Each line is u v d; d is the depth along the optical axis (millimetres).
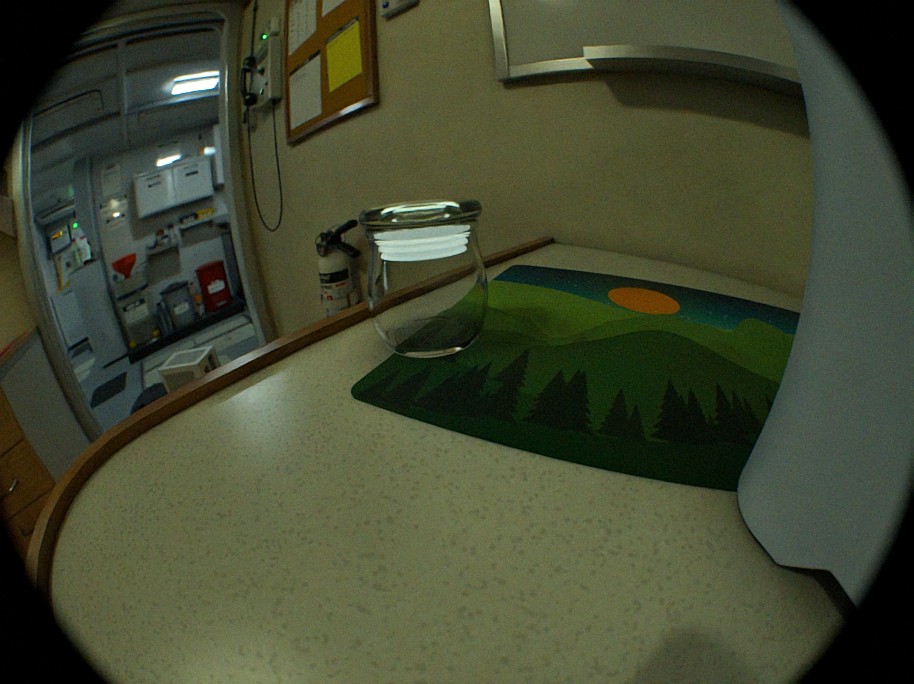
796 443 51
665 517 83
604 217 413
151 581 58
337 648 56
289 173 882
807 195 202
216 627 53
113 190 1634
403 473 114
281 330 1408
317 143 739
